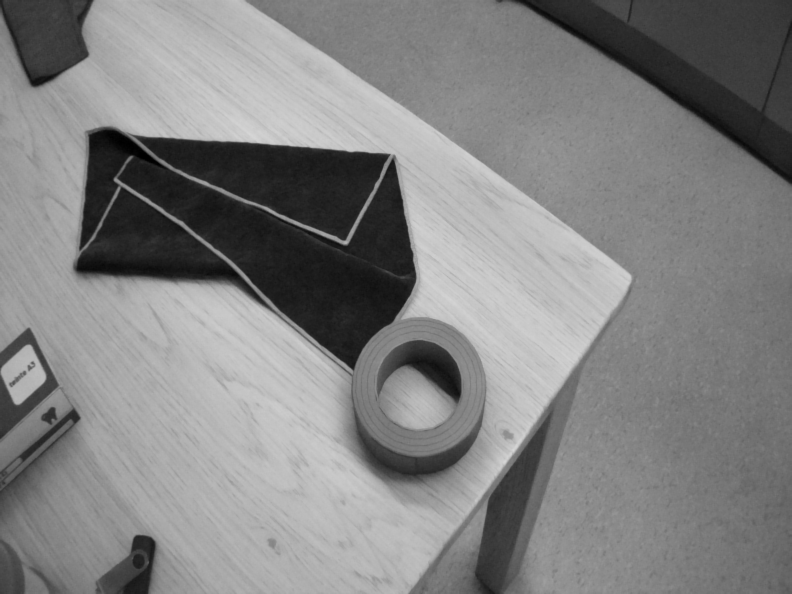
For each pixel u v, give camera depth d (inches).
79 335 26.46
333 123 31.31
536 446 33.32
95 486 23.50
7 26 36.55
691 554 51.07
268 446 24.20
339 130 31.09
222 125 31.51
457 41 78.86
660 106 73.67
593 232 65.78
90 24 35.86
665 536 51.91
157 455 24.07
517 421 24.43
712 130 71.99
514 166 69.78
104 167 30.50
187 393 25.21
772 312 61.09
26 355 23.73
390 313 26.44
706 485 53.67
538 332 26.06
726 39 63.31
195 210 28.72
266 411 24.83
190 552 22.41
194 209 28.74
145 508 23.14
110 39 35.06
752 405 56.78
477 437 24.19
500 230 28.29
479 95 74.60
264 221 28.20
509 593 50.49
